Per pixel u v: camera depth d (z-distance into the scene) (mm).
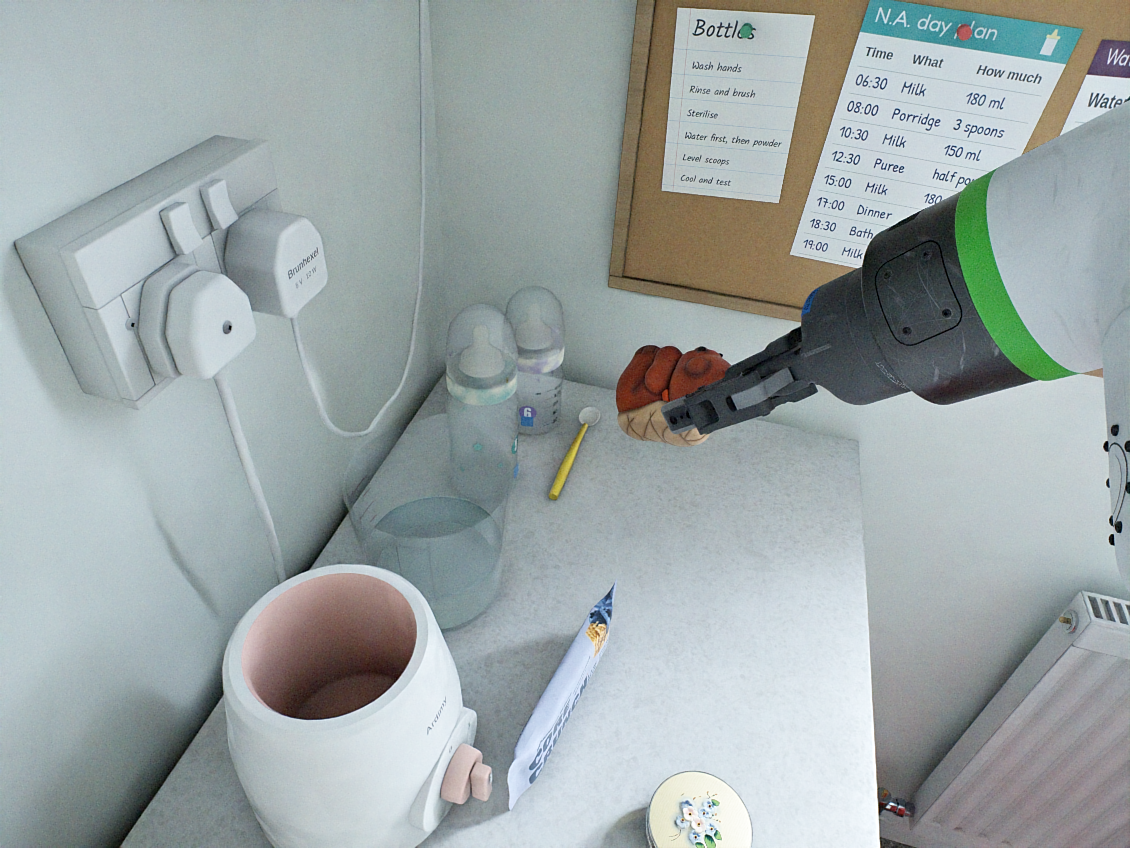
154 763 495
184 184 369
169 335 353
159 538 452
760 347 770
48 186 331
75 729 418
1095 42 530
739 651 571
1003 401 736
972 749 988
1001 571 870
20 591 362
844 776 501
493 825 465
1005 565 863
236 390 496
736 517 679
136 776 479
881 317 364
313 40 497
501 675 545
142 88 369
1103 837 1016
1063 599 872
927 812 1092
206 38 403
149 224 348
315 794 376
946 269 336
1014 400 732
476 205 754
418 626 404
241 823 458
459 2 638
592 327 809
